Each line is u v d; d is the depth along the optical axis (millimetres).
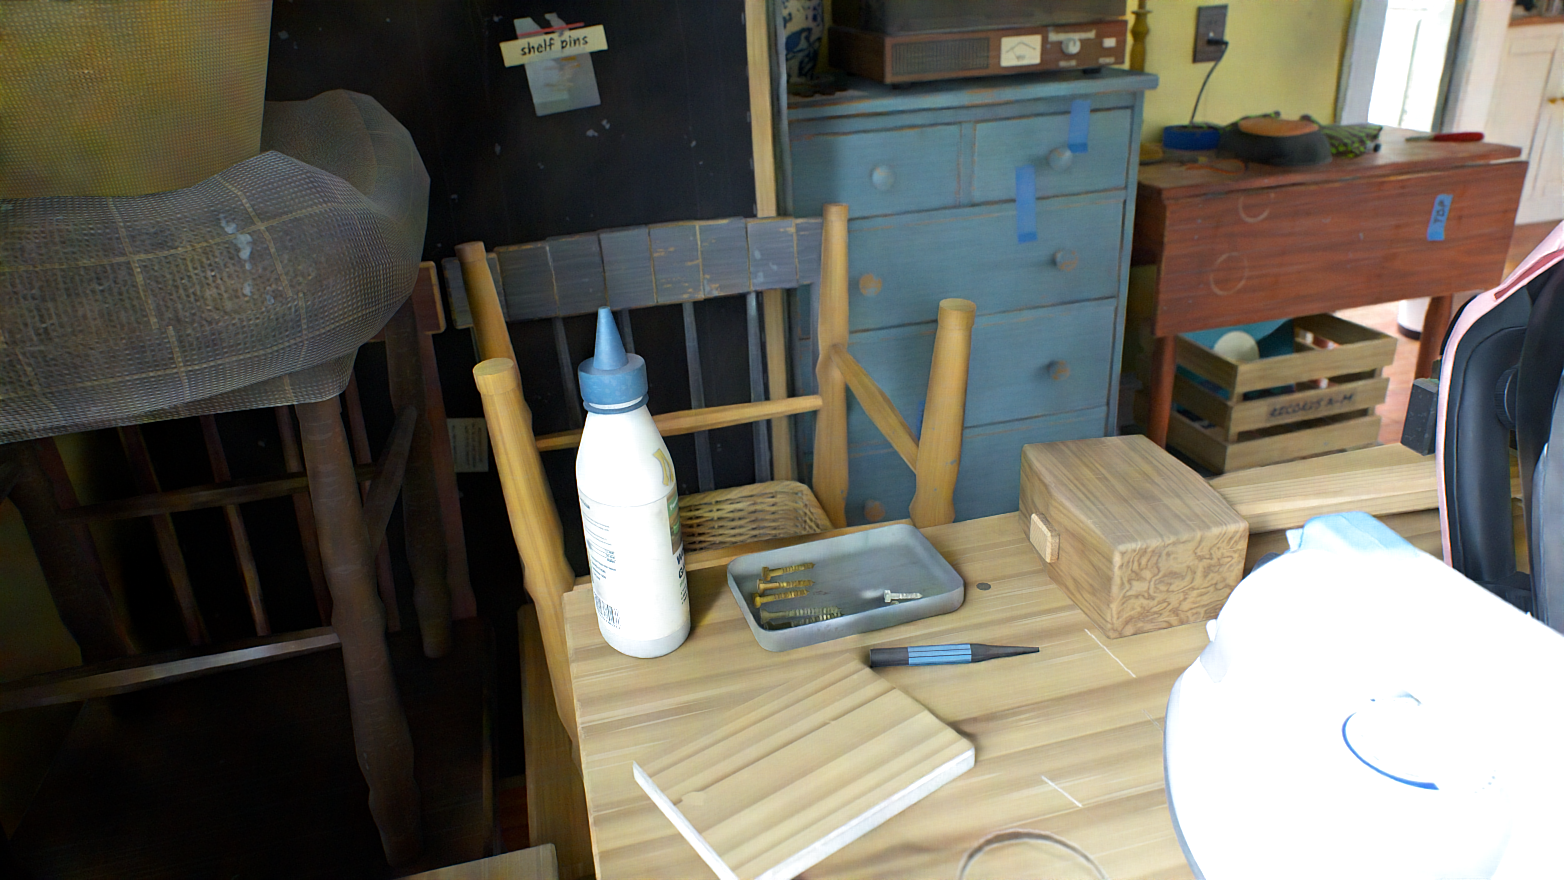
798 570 644
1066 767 488
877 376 1838
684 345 1385
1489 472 554
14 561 1092
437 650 1116
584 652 589
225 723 1037
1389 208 1968
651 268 1149
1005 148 1732
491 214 1256
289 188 587
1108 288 1888
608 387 527
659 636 572
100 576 1091
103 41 673
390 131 932
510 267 1103
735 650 583
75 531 1065
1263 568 412
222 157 775
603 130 1252
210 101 745
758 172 1325
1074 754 495
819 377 1144
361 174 872
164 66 706
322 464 676
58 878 865
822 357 1137
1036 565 647
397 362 1012
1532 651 309
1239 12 2273
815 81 1840
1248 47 2311
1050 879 430
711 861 438
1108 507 586
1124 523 569
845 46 1856
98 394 547
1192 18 2251
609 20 1205
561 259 1118
